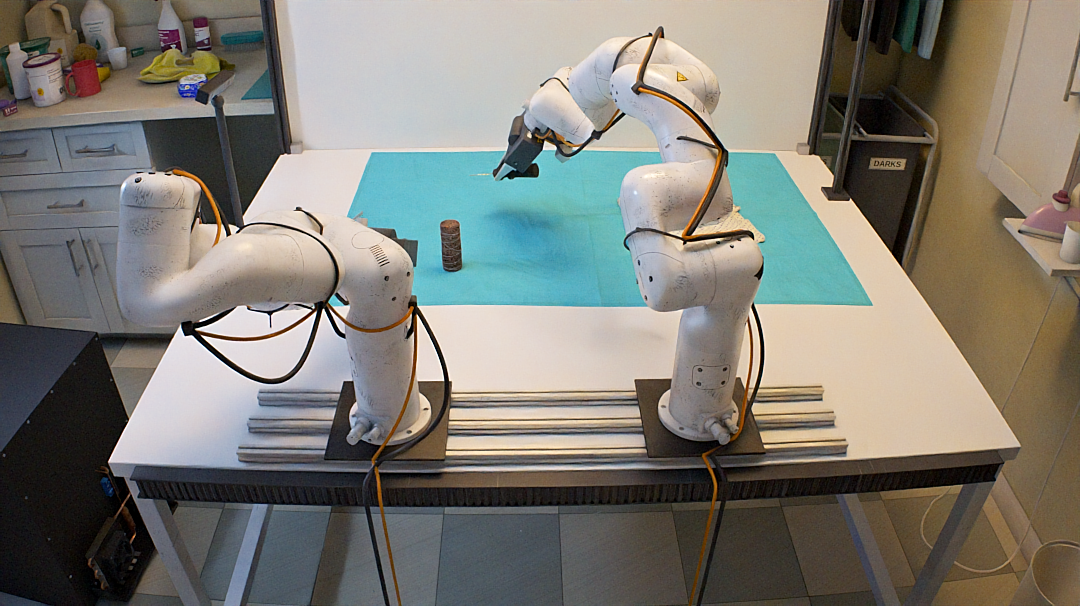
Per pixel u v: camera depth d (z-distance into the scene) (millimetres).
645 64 1115
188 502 2099
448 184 1967
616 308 1531
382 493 1153
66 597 1716
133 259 830
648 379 1314
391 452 1125
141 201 823
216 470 1156
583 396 1288
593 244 1731
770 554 2002
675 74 1167
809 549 2012
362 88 2057
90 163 2239
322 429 1225
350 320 1077
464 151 2137
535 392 1295
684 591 1909
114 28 2569
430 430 1098
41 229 2356
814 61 2053
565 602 1881
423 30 1979
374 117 2104
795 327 1488
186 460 1165
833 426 1259
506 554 2002
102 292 2498
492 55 2024
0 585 1745
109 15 2453
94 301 2517
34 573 1677
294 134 2119
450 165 2061
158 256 838
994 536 2017
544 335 1456
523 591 1907
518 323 1485
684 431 1197
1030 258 1994
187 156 2527
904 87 2739
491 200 1897
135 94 2225
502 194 1924
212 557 1947
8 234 2358
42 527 1578
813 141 2152
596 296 1563
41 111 2143
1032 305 1987
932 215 2573
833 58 2019
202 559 1938
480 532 2061
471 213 1841
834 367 1387
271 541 2005
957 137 2378
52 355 1716
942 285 2511
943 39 2421
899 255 2838
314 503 1163
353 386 1285
